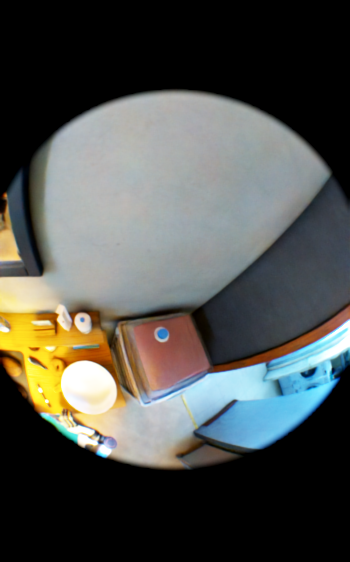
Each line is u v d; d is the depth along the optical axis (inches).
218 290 28.69
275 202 10.94
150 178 6.55
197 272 18.44
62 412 8.42
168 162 5.95
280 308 18.18
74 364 15.10
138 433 26.91
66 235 7.24
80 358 18.43
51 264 8.35
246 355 22.82
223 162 6.55
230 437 21.99
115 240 9.56
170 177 6.87
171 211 9.18
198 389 49.58
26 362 11.14
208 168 6.84
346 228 7.42
